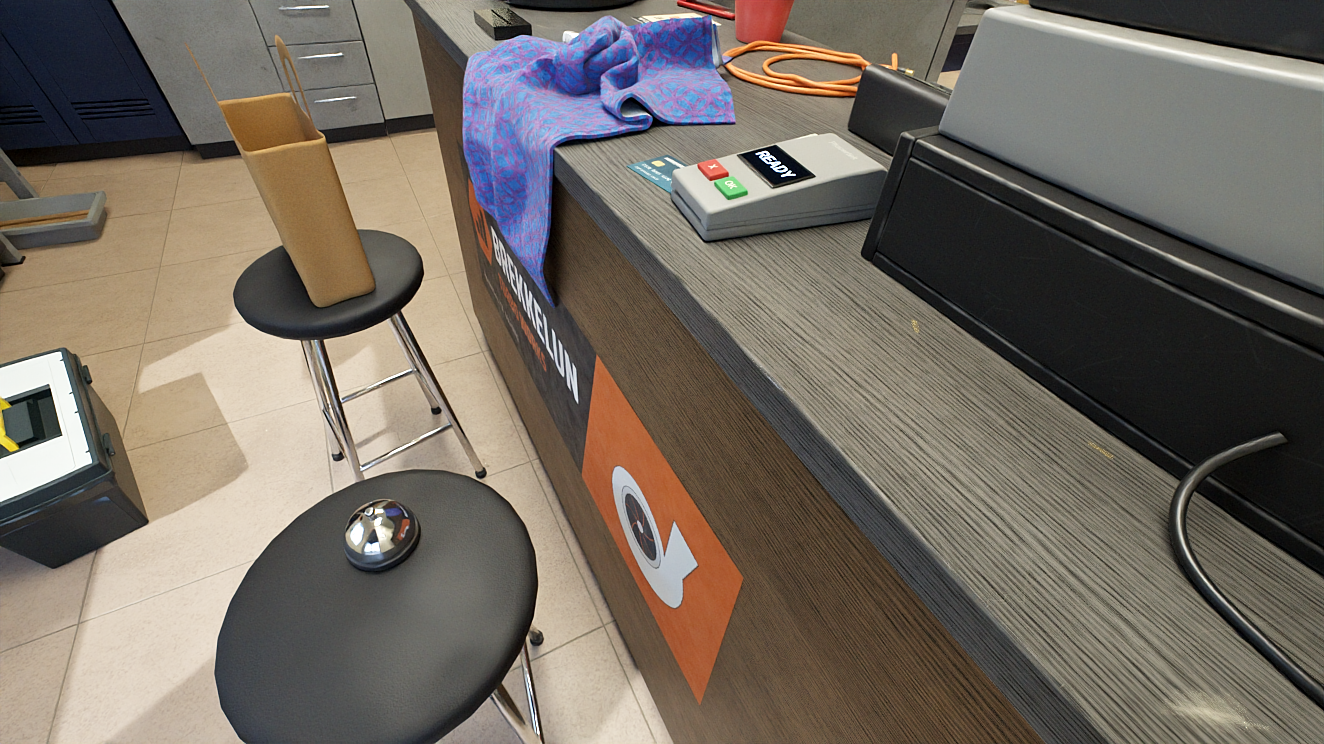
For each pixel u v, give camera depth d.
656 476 0.635
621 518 0.839
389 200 2.570
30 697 1.075
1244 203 0.262
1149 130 0.284
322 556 0.646
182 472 1.447
